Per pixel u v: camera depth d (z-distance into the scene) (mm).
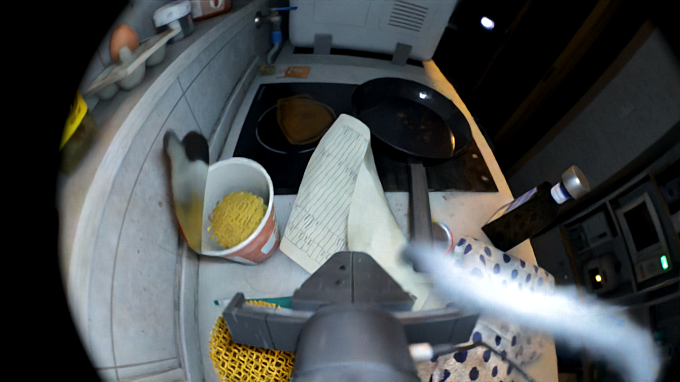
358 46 516
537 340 257
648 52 259
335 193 278
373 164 259
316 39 460
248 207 189
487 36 3589
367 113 382
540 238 1299
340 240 261
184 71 146
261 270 225
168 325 123
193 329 158
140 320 85
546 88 987
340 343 68
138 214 107
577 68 792
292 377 62
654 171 615
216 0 163
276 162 290
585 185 187
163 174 146
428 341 108
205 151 139
